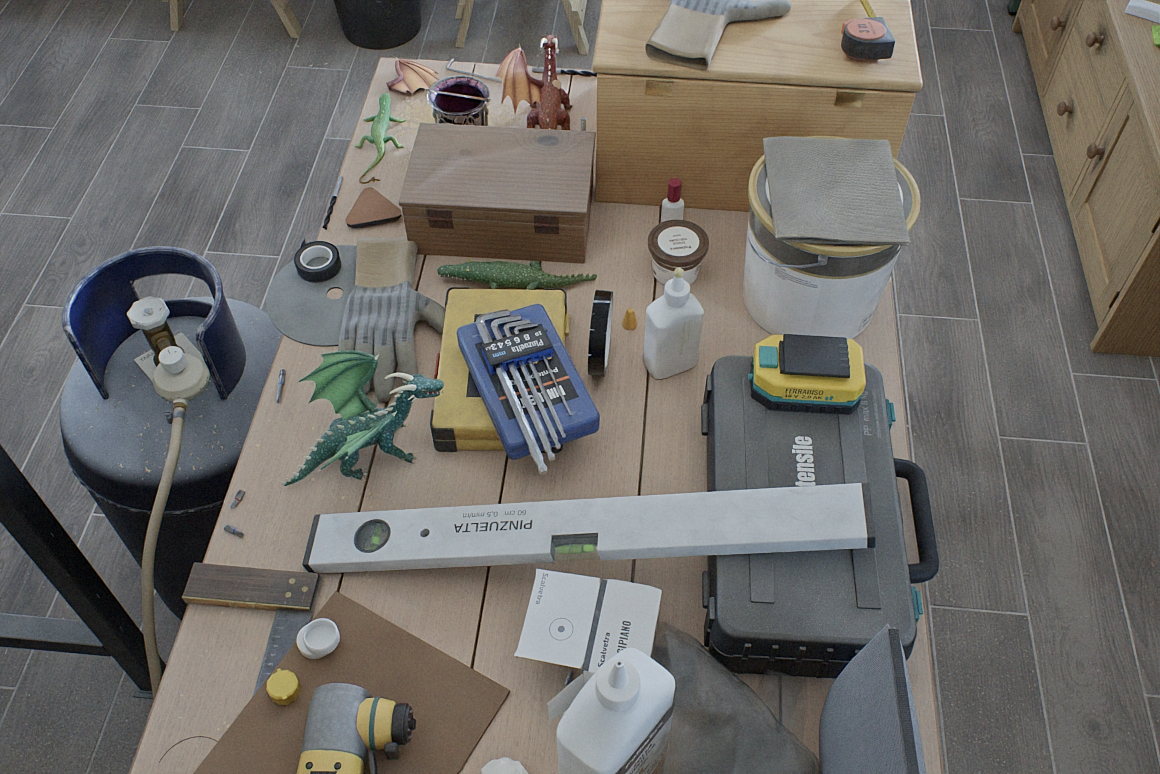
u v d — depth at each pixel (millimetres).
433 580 1177
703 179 1491
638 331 1395
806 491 1093
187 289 2411
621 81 1377
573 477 1258
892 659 922
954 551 2007
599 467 1267
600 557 1112
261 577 1163
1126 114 2214
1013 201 2588
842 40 1362
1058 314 2368
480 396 1272
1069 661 1875
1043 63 2734
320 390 1243
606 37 1399
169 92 2841
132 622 1652
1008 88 2852
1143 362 2284
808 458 1167
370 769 1005
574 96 1691
